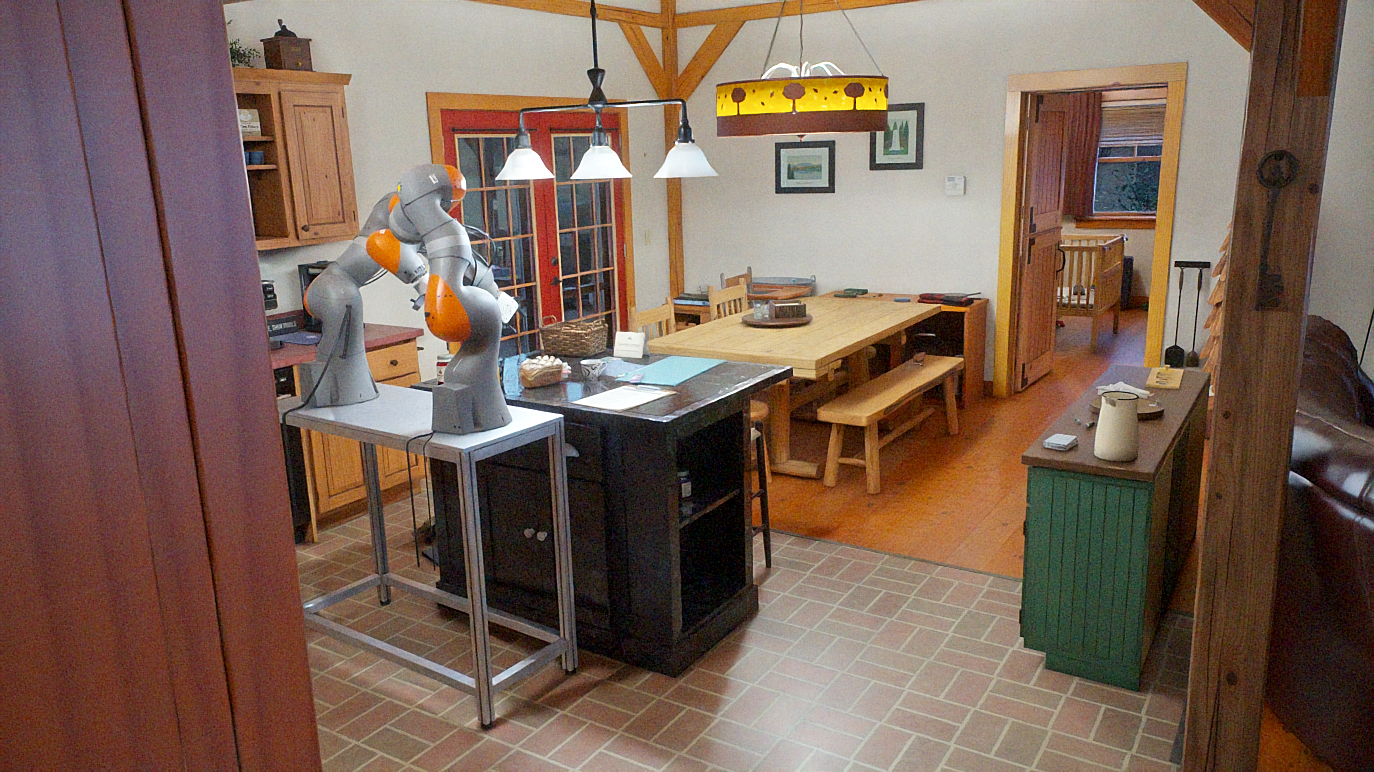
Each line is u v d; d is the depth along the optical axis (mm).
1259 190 2488
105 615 180
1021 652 3581
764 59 7509
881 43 7008
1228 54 5928
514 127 6560
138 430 184
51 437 169
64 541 172
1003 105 6657
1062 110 7245
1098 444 3259
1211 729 2824
